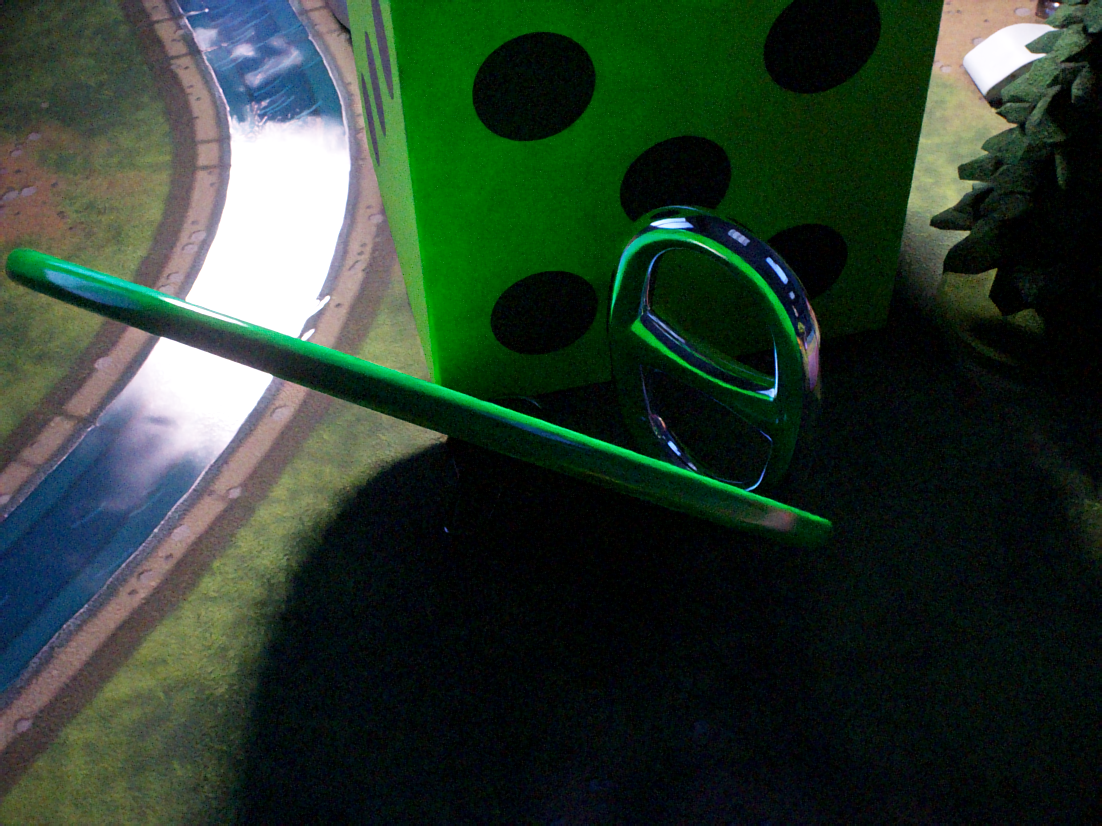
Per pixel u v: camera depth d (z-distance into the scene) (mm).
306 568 431
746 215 443
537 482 452
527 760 386
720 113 414
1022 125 443
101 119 591
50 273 293
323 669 407
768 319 369
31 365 494
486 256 430
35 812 380
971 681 398
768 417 391
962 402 469
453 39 377
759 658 405
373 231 537
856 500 443
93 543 440
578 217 428
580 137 408
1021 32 581
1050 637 407
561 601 420
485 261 431
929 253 519
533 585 425
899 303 502
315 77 606
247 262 527
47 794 383
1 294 519
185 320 270
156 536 441
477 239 425
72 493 454
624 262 396
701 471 437
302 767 386
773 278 364
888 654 405
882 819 371
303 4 646
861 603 417
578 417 470
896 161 442
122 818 378
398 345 495
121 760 389
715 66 402
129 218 546
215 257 530
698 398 474
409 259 470
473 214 418
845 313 483
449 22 374
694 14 389
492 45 381
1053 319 488
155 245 535
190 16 642
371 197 551
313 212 546
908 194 452
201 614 421
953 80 591
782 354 373
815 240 456
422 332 477
